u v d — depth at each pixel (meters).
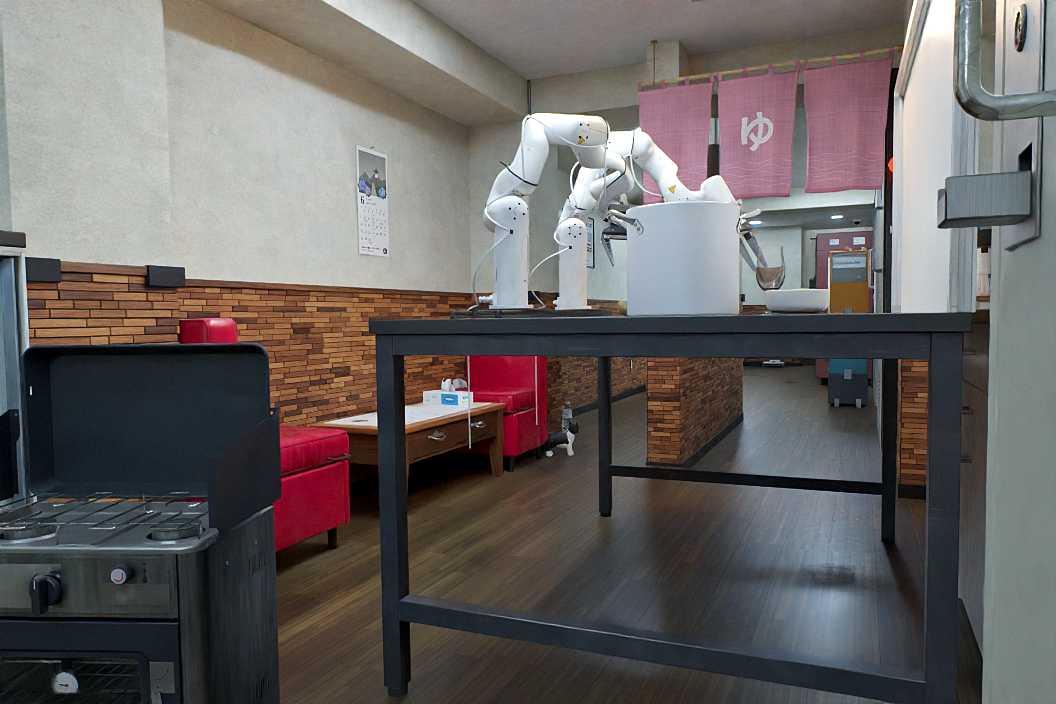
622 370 7.653
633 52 4.023
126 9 2.038
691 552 2.686
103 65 1.978
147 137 2.101
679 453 3.961
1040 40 0.322
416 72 3.598
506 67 4.204
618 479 3.901
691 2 3.389
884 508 2.758
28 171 1.803
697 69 4.065
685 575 2.449
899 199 2.705
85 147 1.934
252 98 2.998
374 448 3.180
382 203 3.802
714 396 4.855
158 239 2.138
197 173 2.754
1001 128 0.419
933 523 1.251
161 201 2.145
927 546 1.262
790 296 1.830
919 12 1.953
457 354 1.576
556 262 4.919
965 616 2.090
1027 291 0.351
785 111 3.632
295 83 3.224
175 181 2.667
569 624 1.526
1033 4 0.335
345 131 3.538
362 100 3.656
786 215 10.775
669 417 3.972
